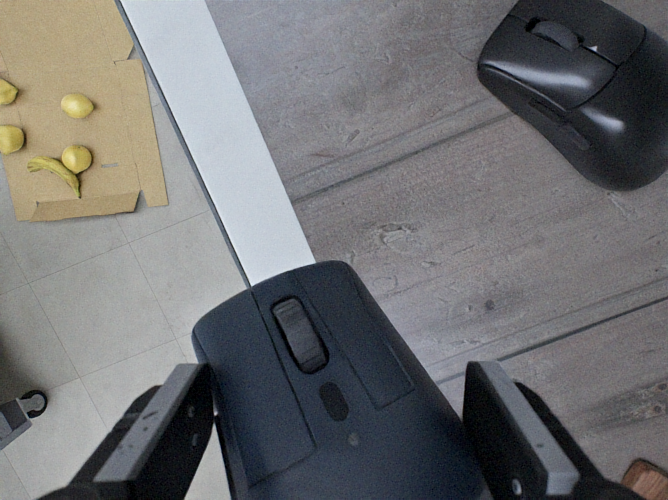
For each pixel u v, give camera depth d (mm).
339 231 225
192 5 208
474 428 97
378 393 93
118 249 1084
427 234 225
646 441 245
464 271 229
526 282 230
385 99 214
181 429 84
